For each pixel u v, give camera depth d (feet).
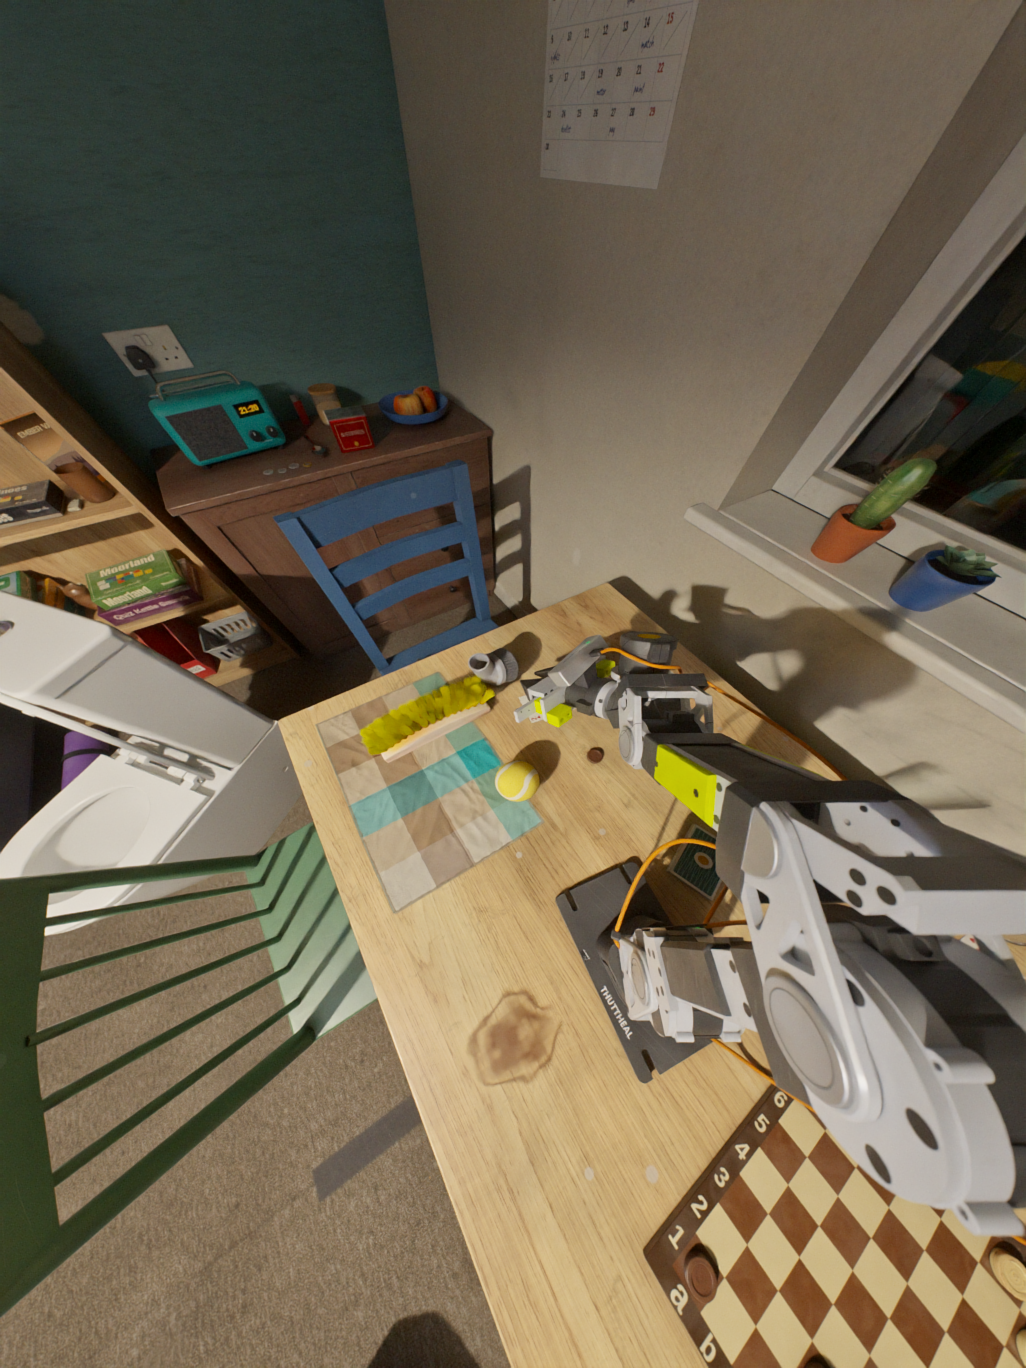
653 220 1.715
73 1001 3.203
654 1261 1.053
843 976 0.441
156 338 2.891
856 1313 1.007
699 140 1.457
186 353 3.046
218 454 3.097
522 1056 1.302
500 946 1.478
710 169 1.472
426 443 3.442
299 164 2.607
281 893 2.414
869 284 1.356
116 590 3.570
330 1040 3.071
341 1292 2.406
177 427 2.832
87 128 2.165
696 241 1.623
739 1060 1.299
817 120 1.207
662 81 1.457
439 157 2.554
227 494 2.958
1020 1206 0.348
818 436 1.968
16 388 2.243
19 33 1.902
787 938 0.513
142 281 2.669
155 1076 2.952
